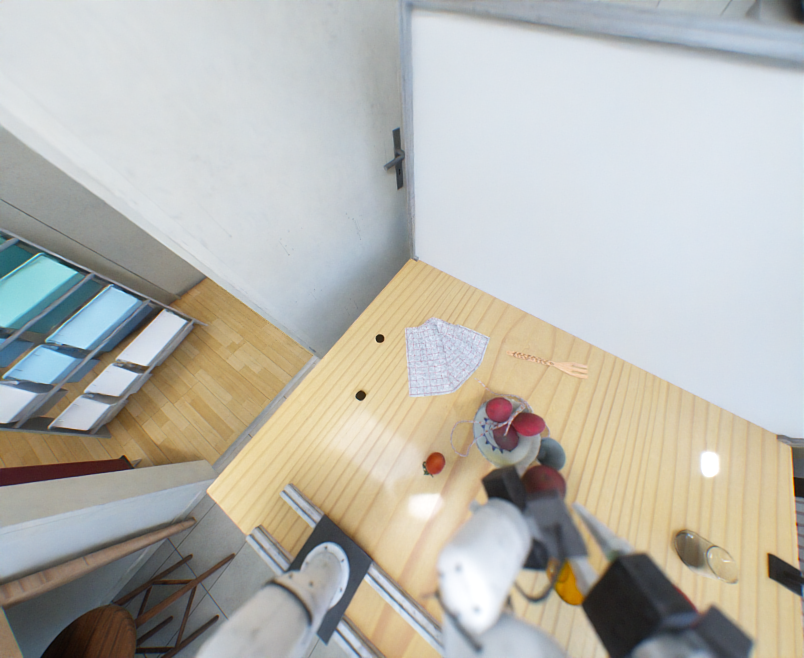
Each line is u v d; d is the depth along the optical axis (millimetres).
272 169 629
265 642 257
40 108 354
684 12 292
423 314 908
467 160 583
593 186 482
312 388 781
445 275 995
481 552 247
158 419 1444
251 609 286
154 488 987
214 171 546
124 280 1518
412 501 637
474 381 786
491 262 807
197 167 521
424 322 892
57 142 395
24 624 811
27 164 1058
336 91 626
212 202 579
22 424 1110
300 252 858
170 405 1482
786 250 401
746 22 270
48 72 344
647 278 562
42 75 342
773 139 326
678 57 318
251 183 614
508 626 228
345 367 813
